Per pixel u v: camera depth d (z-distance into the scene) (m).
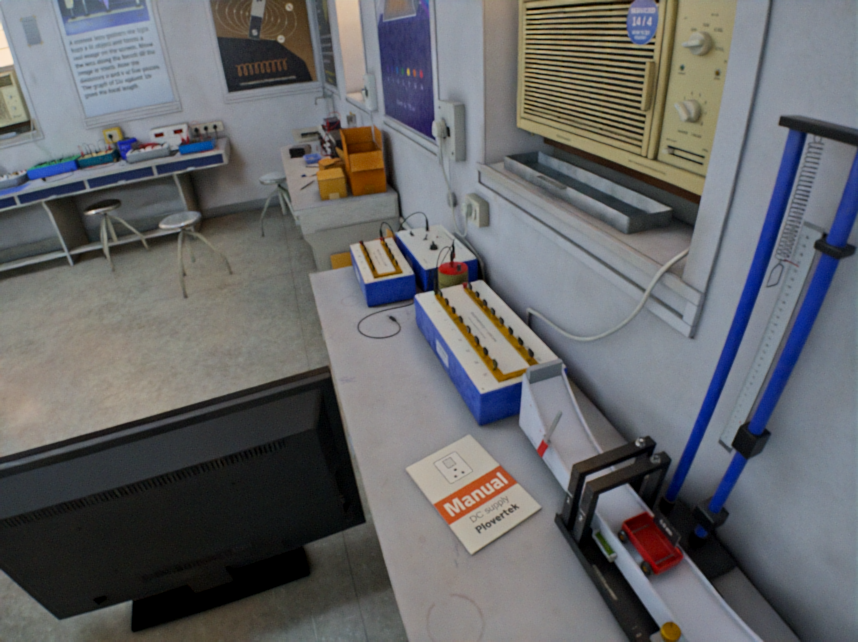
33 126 3.648
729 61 0.502
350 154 2.151
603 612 0.612
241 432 1.086
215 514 1.153
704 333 0.656
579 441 0.794
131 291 3.159
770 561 0.593
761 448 0.538
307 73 4.013
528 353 0.948
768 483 0.583
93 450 0.977
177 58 3.612
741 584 0.616
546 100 1.098
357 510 1.439
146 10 3.347
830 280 0.408
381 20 1.899
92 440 0.980
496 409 0.922
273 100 4.041
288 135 4.239
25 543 0.963
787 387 0.534
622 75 0.834
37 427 2.003
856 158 0.352
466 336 1.030
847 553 0.472
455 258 1.381
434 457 0.873
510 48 1.120
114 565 1.104
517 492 0.794
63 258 3.820
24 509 0.925
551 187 1.015
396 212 2.315
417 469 0.851
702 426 0.617
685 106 0.664
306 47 3.900
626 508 0.684
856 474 0.454
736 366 0.609
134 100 3.654
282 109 4.105
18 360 2.493
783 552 0.569
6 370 2.410
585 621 0.604
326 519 1.331
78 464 0.968
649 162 0.775
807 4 0.398
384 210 2.290
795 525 0.545
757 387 0.531
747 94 0.493
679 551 0.587
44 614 1.252
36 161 3.601
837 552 0.485
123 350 2.529
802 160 0.455
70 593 1.092
